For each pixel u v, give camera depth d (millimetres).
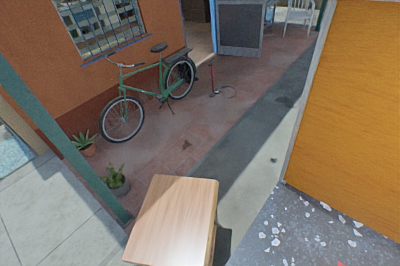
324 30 634
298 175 1114
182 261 1145
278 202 1139
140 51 3008
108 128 3084
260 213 1106
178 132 2857
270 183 2150
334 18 616
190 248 1188
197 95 3453
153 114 3210
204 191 1441
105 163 2593
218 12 3920
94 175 1509
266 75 3674
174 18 3249
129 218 2021
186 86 3693
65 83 2404
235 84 3570
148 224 1315
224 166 2368
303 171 1072
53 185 2433
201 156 2510
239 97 3287
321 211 1079
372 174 829
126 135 2928
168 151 2625
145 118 3160
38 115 1089
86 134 2642
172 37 3363
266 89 3366
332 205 1077
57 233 2010
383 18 549
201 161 2455
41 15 2016
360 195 926
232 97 3307
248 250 986
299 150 1007
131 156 2631
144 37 2952
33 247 1939
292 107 2977
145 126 3025
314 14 5688
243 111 3030
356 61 643
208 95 3418
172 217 1332
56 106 2424
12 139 3148
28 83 2139
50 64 2222
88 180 1485
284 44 4515
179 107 3267
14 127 2481
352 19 591
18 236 2032
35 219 2143
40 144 2771
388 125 689
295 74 3598
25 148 2967
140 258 1178
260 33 3826
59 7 5777
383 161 770
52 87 2318
